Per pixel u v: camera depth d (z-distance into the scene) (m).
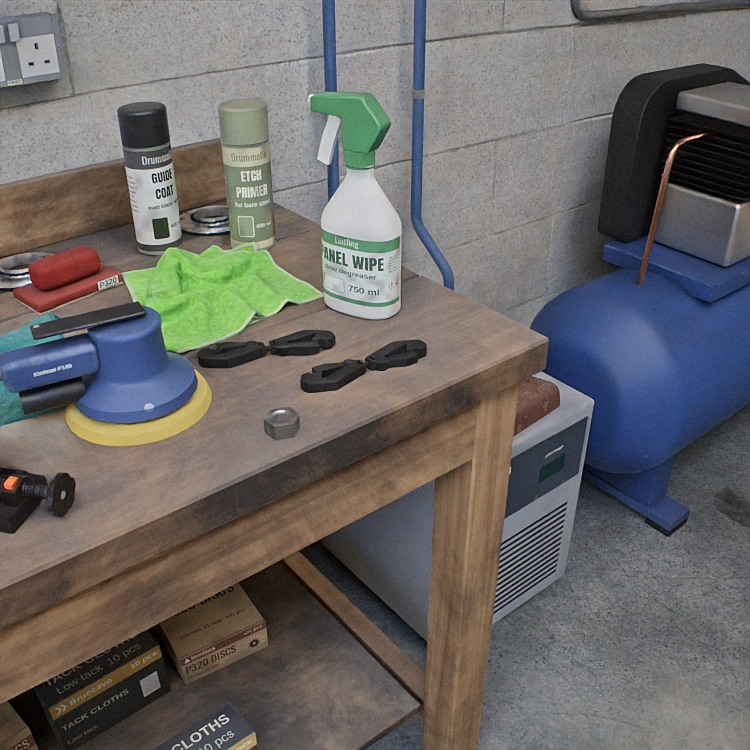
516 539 1.544
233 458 0.743
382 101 1.511
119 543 0.661
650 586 1.770
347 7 1.376
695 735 1.446
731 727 1.458
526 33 1.672
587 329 1.668
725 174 1.682
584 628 1.670
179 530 0.697
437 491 1.058
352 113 0.869
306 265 1.113
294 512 0.806
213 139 1.300
